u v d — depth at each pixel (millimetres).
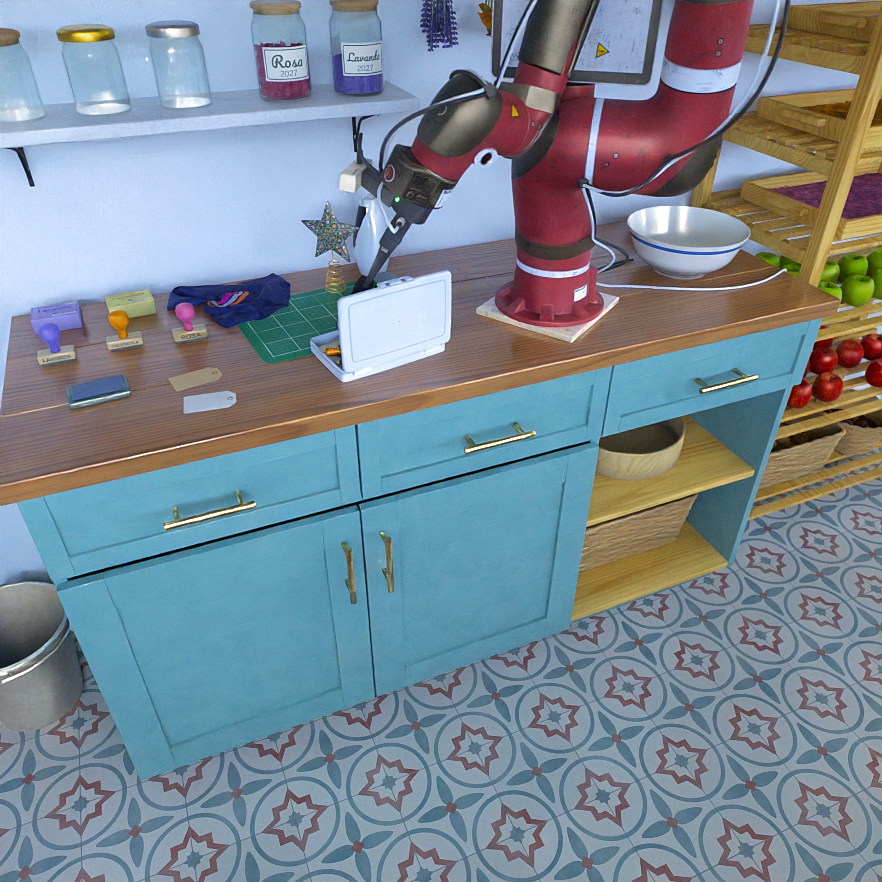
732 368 1482
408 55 1430
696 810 1495
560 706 1688
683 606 1931
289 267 1572
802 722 1657
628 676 1755
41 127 1114
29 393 1172
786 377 1556
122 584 1172
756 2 1661
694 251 1440
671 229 1643
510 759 1583
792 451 2060
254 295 1440
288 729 1639
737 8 942
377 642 1505
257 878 1387
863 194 1830
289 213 1508
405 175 1013
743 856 1422
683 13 966
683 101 1032
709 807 1500
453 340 1321
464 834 1454
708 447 1826
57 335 1221
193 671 1353
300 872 1396
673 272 1511
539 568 1597
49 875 1390
